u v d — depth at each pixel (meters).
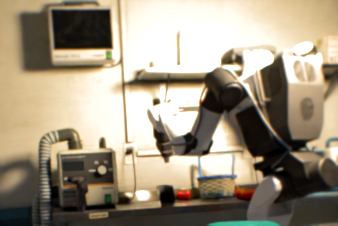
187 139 1.857
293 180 1.738
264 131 1.758
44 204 2.255
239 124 1.841
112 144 2.572
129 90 2.542
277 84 1.698
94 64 2.427
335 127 2.759
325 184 1.650
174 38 2.566
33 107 2.490
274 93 1.713
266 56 1.885
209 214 2.695
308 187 1.701
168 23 2.553
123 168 2.594
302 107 1.852
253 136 1.805
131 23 2.524
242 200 2.312
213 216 2.700
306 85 1.711
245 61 1.863
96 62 2.386
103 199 2.249
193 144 1.840
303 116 1.852
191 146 1.844
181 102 2.605
